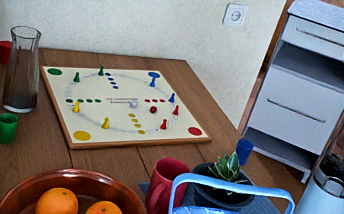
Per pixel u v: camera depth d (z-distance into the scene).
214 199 0.995
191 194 1.085
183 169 1.020
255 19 1.765
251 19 1.759
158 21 1.631
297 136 2.487
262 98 2.471
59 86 1.326
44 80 1.338
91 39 1.584
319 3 2.527
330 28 2.194
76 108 1.233
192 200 1.068
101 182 0.969
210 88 1.875
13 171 1.007
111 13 1.557
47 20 1.500
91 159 1.104
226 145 1.306
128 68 1.562
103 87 1.385
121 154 1.149
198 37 1.723
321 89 2.343
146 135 1.225
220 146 1.294
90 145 1.131
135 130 1.232
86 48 1.596
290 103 2.428
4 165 1.016
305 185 2.613
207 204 1.013
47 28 1.514
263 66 3.884
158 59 1.686
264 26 1.797
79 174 0.964
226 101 1.942
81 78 1.397
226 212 0.888
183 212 0.876
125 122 1.253
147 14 1.603
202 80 1.839
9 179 0.984
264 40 1.834
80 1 1.501
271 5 1.756
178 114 1.361
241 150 1.214
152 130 1.253
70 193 0.884
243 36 1.789
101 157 1.119
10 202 0.865
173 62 1.697
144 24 1.619
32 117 1.189
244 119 3.087
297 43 2.294
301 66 2.443
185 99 1.477
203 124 1.373
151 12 1.604
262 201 1.131
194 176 0.758
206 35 1.730
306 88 2.367
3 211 0.839
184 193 0.993
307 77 2.343
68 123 1.183
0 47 1.348
